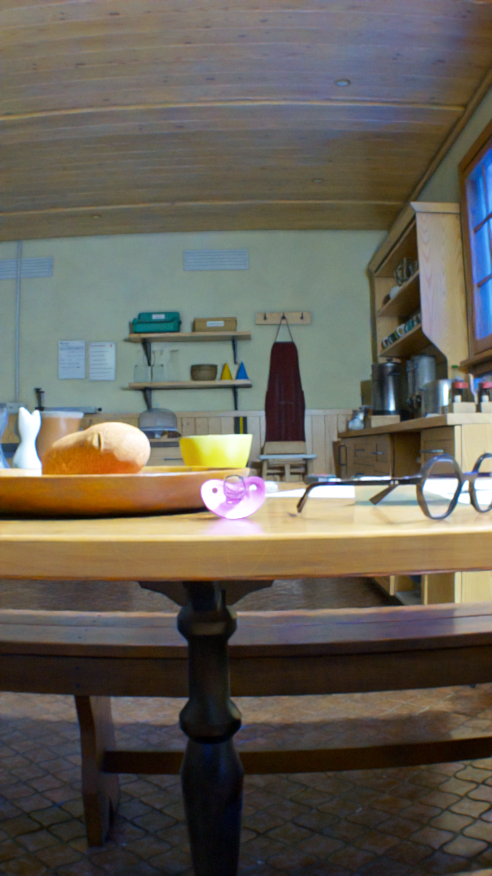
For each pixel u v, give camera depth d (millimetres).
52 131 3787
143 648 1336
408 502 752
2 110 3462
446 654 1342
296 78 3283
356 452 4648
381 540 504
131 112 3570
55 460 730
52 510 623
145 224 5636
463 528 506
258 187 4857
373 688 1340
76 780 1674
